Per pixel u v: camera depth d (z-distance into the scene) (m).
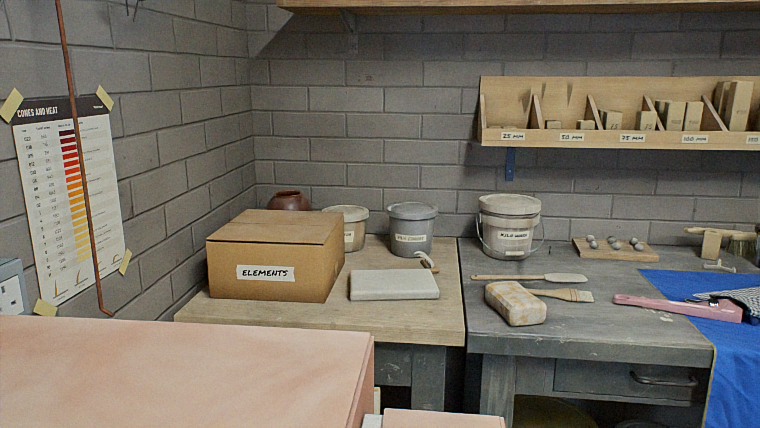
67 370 0.249
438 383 1.144
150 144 1.065
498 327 1.083
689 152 1.536
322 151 1.642
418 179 1.634
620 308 1.176
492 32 1.508
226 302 1.189
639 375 1.097
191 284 1.264
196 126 1.263
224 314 1.132
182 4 1.180
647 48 1.479
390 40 1.540
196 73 1.255
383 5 1.309
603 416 1.770
